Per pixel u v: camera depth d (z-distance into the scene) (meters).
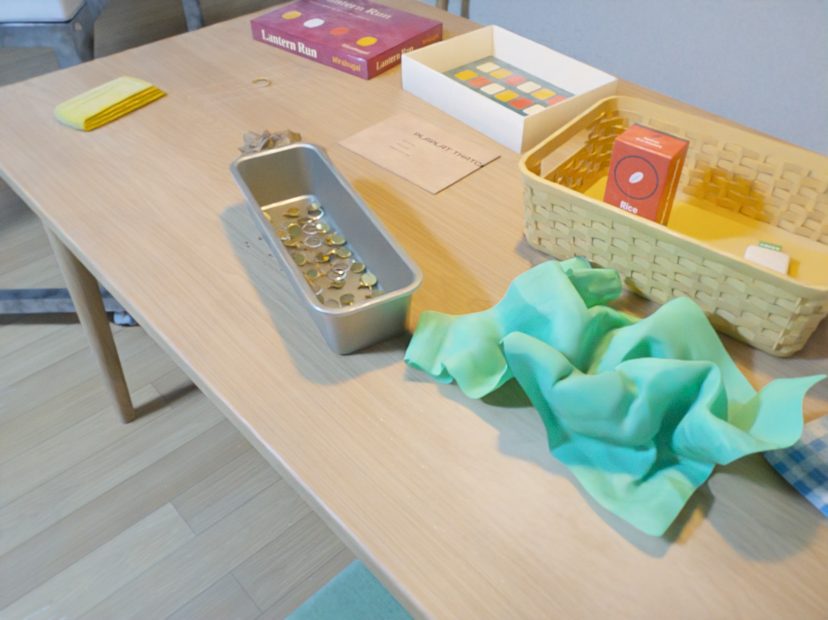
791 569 0.527
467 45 1.141
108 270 0.785
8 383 1.622
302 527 1.352
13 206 2.138
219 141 0.990
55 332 1.743
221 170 0.935
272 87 1.111
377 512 0.563
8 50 2.970
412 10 1.344
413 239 0.824
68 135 1.004
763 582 0.520
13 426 1.533
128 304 0.752
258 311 0.735
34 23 1.253
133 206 0.875
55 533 1.347
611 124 0.877
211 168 0.938
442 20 1.307
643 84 1.720
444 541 0.545
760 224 0.826
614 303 0.742
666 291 0.716
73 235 0.832
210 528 1.352
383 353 0.691
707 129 0.820
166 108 1.062
